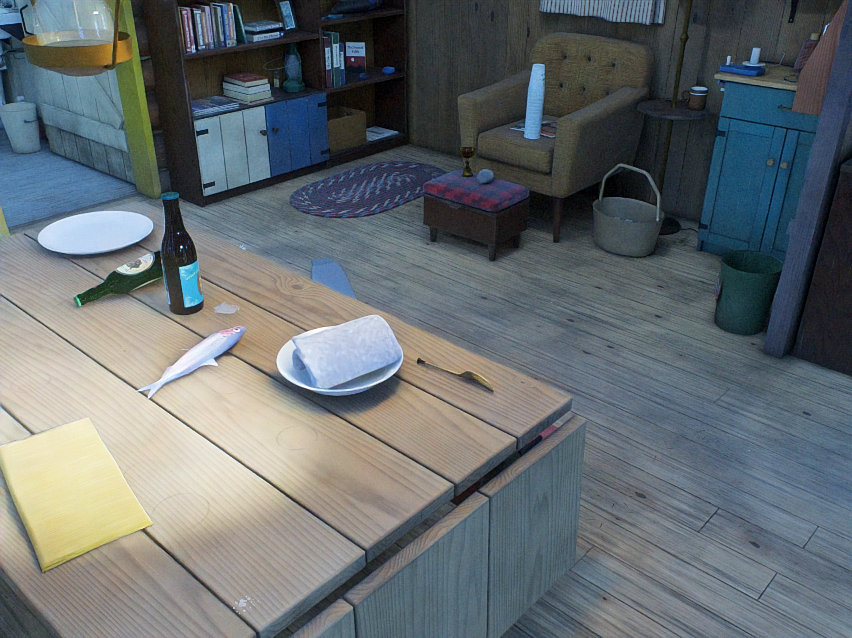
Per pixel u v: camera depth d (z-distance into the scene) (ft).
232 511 3.882
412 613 3.909
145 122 13.968
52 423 4.495
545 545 4.824
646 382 9.418
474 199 11.989
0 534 3.746
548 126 13.296
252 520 3.828
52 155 16.788
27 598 3.432
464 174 12.587
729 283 10.190
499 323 10.637
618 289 11.538
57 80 15.638
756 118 11.352
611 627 6.348
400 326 5.482
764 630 6.341
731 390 9.285
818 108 9.074
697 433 8.562
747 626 6.373
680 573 6.844
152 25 13.262
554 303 11.147
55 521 3.797
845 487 7.830
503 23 15.042
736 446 8.373
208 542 3.702
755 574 6.845
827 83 8.925
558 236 12.955
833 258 9.221
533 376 9.513
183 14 12.918
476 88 15.991
